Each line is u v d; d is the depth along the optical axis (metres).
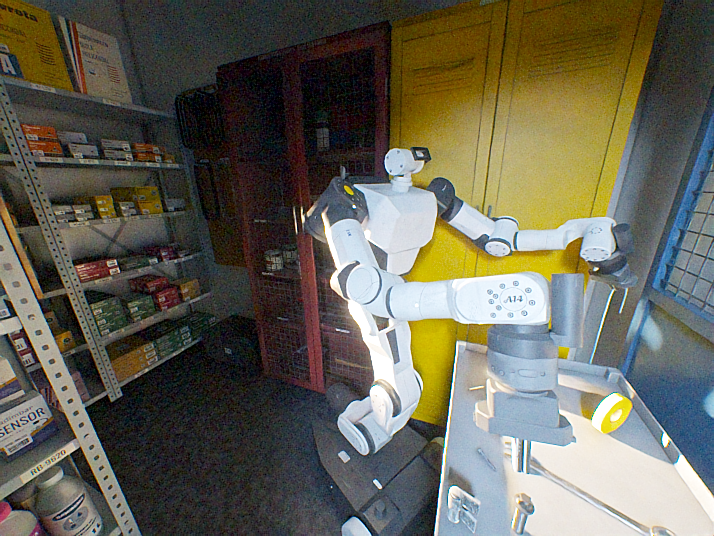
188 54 1.902
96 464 0.718
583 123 0.908
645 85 1.104
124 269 1.859
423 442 1.308
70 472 0.921
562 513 0.434
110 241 2.085
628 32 0.808
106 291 2.094
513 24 0.897
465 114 1.030
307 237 1.454
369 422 1.155
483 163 1.051
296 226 1.416
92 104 1.656
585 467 0.502
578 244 1.016
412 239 0.815
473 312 0.383
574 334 0.344
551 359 0.355
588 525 0.418
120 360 1.879
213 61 1.841
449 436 0.571
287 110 1.278
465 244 1.174
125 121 2.081
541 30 0.880
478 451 0.530
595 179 0.940
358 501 1.073
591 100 0.884
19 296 0.563
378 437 1.126
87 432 0.693
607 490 0.464
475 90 0.995
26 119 1.639
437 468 1.145
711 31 0.818
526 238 0.902
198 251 2.392
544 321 0.351
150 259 1.989
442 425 1.509
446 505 0.450
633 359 0.888
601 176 0.927
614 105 0.867
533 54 0.902
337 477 1.163
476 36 0.948
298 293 2.159
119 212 1.809
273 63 1.235
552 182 0.989
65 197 1.830
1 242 0.534
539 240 0.878
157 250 2.056
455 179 1.111
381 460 1.229
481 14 0.921
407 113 1.106
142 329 2.360
